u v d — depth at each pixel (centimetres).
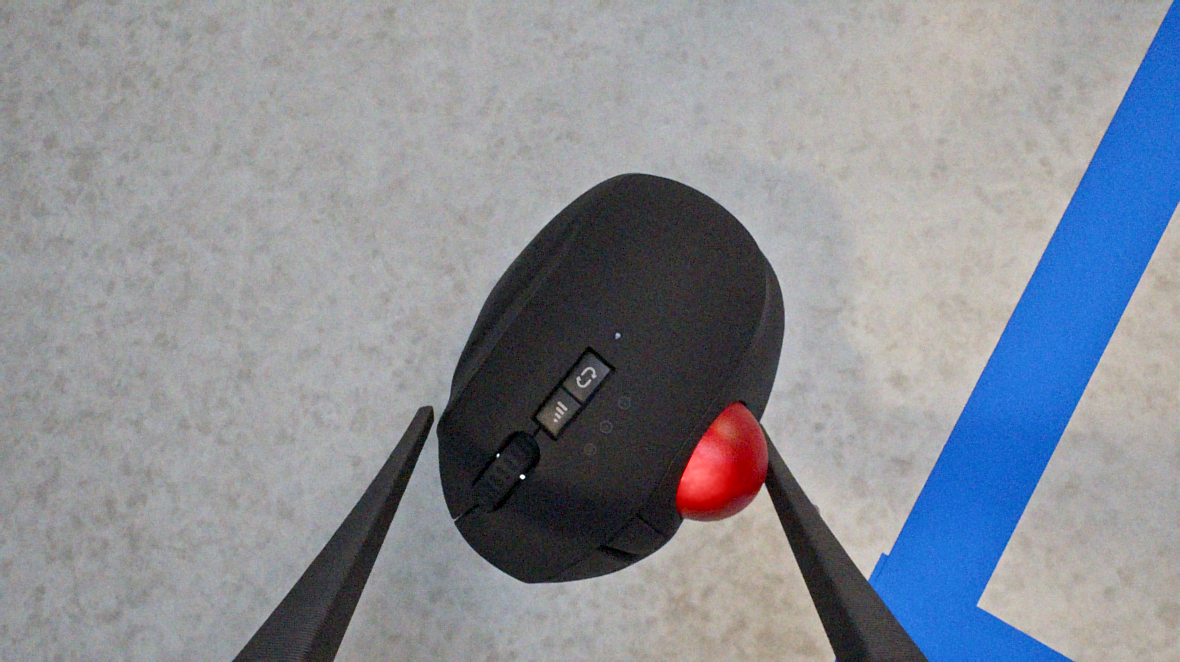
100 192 16.4
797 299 14.0
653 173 14.7
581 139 15.1
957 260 13.7
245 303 15.5
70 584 15.1
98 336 15.8
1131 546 12.6
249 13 16.6
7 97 17.1
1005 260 13.6
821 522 9.6
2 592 15.3
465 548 14.1
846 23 14.7
